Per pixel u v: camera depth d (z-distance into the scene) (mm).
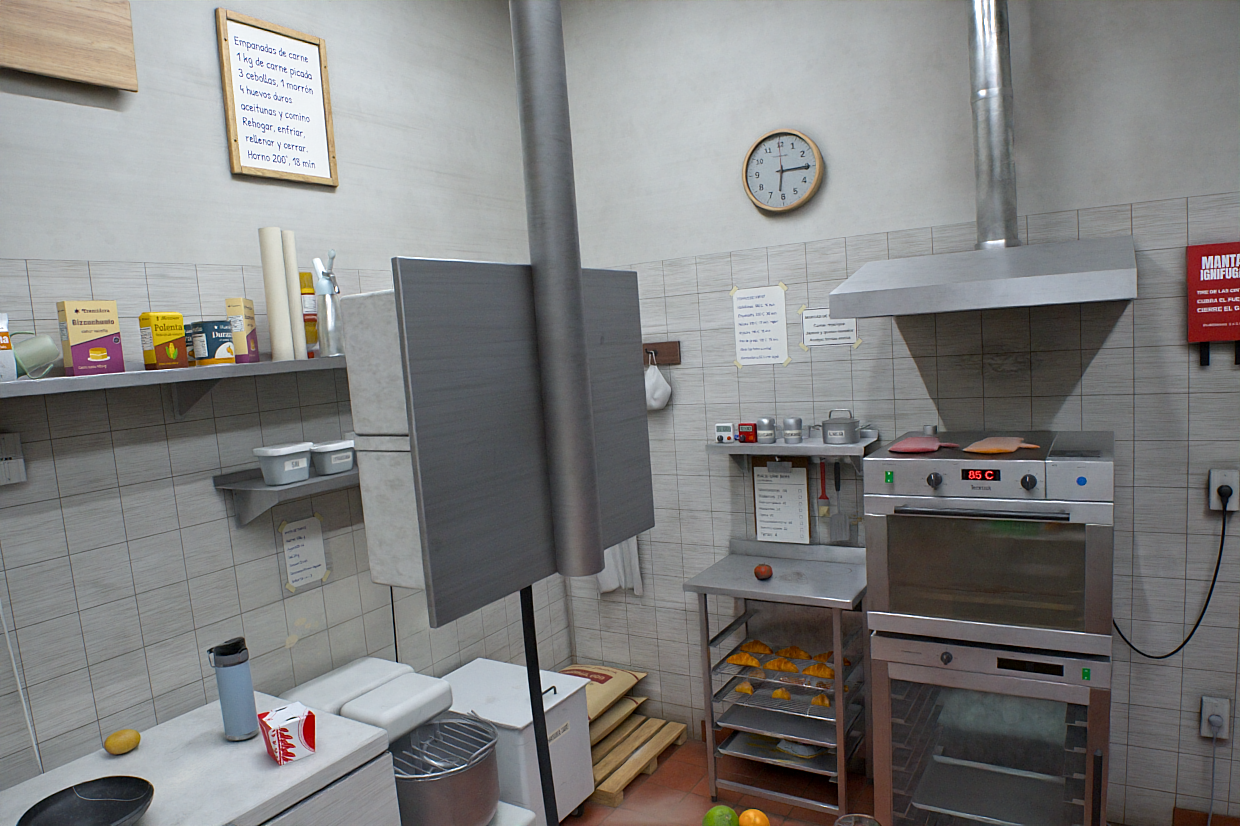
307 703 2386
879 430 2950
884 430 2940
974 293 2043
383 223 2889
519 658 3534
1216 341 2362
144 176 2165
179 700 2246
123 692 2114
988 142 2440
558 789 2822
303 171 2589
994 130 2426
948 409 2811
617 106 3333
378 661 2679
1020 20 2518
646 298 3387
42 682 1945
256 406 2463
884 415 2932
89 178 2043
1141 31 2348
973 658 2274
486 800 2300
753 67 3006
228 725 1969
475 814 2265
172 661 2231
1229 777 2485
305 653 2607
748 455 3240
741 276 3151
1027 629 2161
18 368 1756
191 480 2285
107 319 1970
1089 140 2467
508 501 340
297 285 2368
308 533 2619
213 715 2144
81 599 2029
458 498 315
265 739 1890
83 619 2032
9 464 1855
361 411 324
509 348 341
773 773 3225
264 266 2267
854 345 2953
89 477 2049
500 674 3076
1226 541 2415
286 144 2534
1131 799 2651
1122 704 2632
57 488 1983
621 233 3407
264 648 2480
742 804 3026
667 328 3354
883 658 2416
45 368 1956
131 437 2141
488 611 3364
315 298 2645
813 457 3081
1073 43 2449
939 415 2830
